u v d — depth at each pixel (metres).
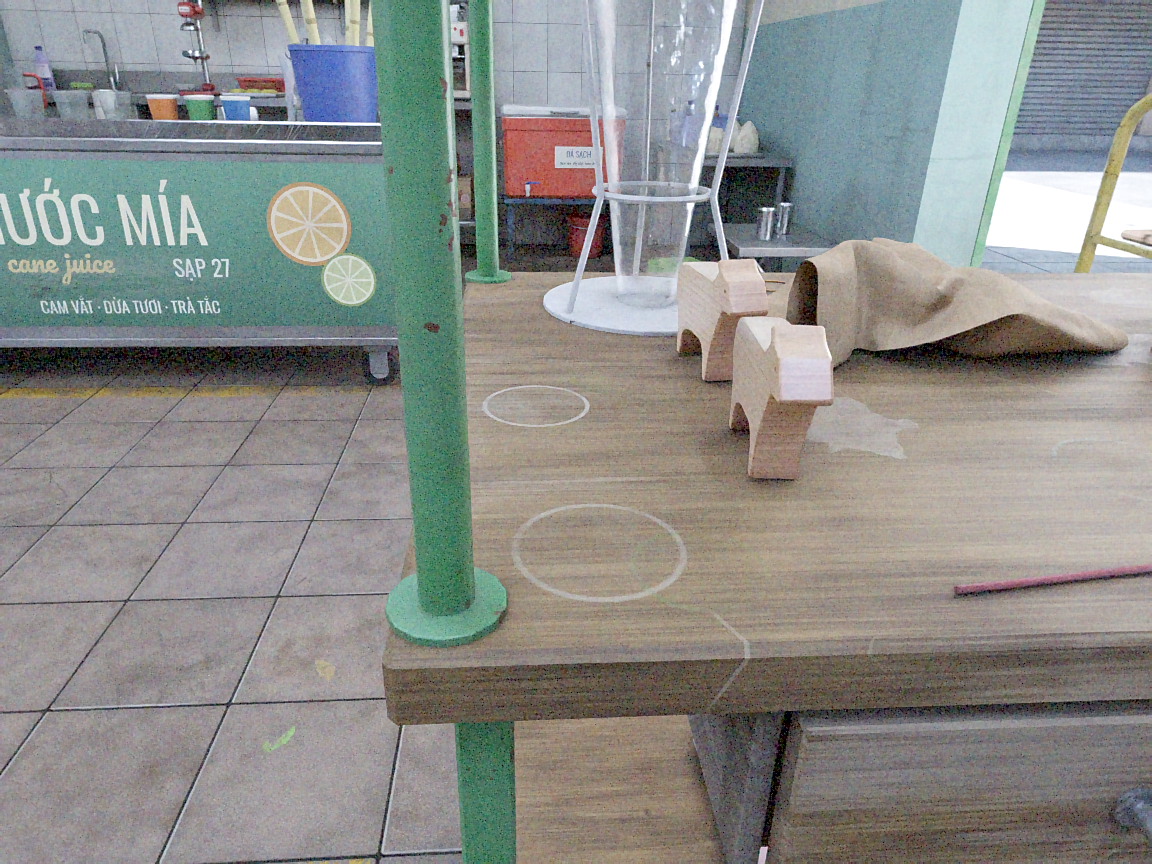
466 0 4.158
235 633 1.490
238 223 2.339
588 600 0.309
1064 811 0.333
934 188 2.551
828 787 0.317
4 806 1.137
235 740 1.253
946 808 0.327
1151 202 7.102
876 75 2.873
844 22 3.145
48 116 3.998
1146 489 0.403
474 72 0.704
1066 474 0.416
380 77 0.218
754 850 0.355
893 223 2.756
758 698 0.295
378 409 2.486
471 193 4.392
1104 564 0.339
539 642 0.286
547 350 0.588
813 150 3.485
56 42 4.296
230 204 2.315
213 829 1.107
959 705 0.317
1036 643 0.294
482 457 0.423
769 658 0.287
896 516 0.373
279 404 2.510
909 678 0.296
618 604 0.307
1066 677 0.301
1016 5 2.336
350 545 1.772
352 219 2.356
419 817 1.130
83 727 1.274
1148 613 0.308
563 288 0.743
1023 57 2.427
